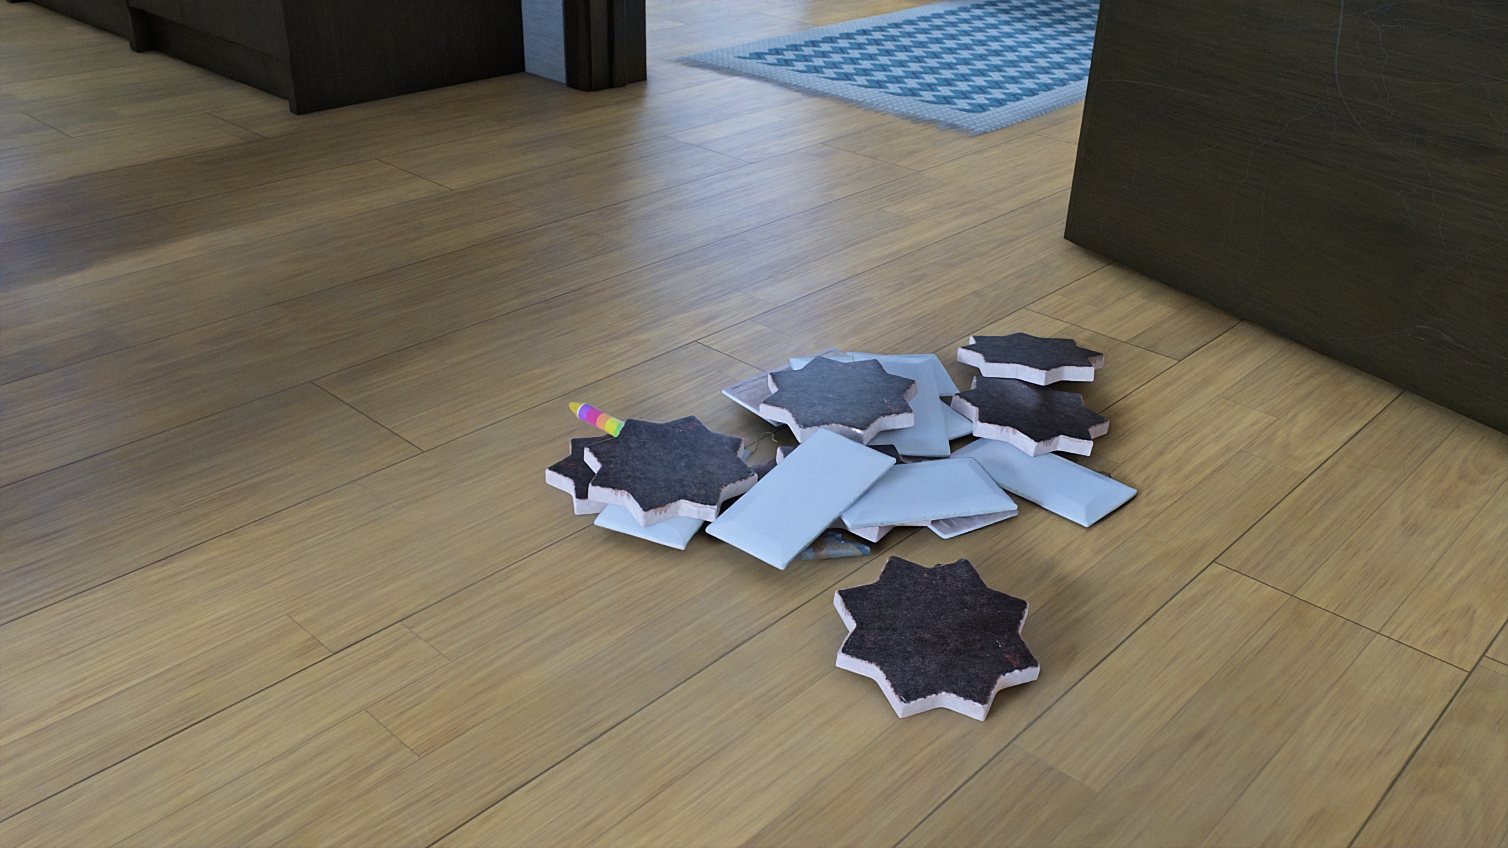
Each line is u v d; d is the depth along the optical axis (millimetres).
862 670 868
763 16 2845
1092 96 1530
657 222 1663
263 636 901
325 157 1866
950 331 1387
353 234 1595
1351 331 1308
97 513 1032
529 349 1320
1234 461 1155
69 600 931
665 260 1547
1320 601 971
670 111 2136
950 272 1538
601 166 1864
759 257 1564
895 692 843
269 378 1247
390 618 922
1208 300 1454
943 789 789
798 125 2082
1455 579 1002
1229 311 1433
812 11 2910
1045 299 1473
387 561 984
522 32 2311
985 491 1045
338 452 1127
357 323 1364
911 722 841
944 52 2567
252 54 2157
